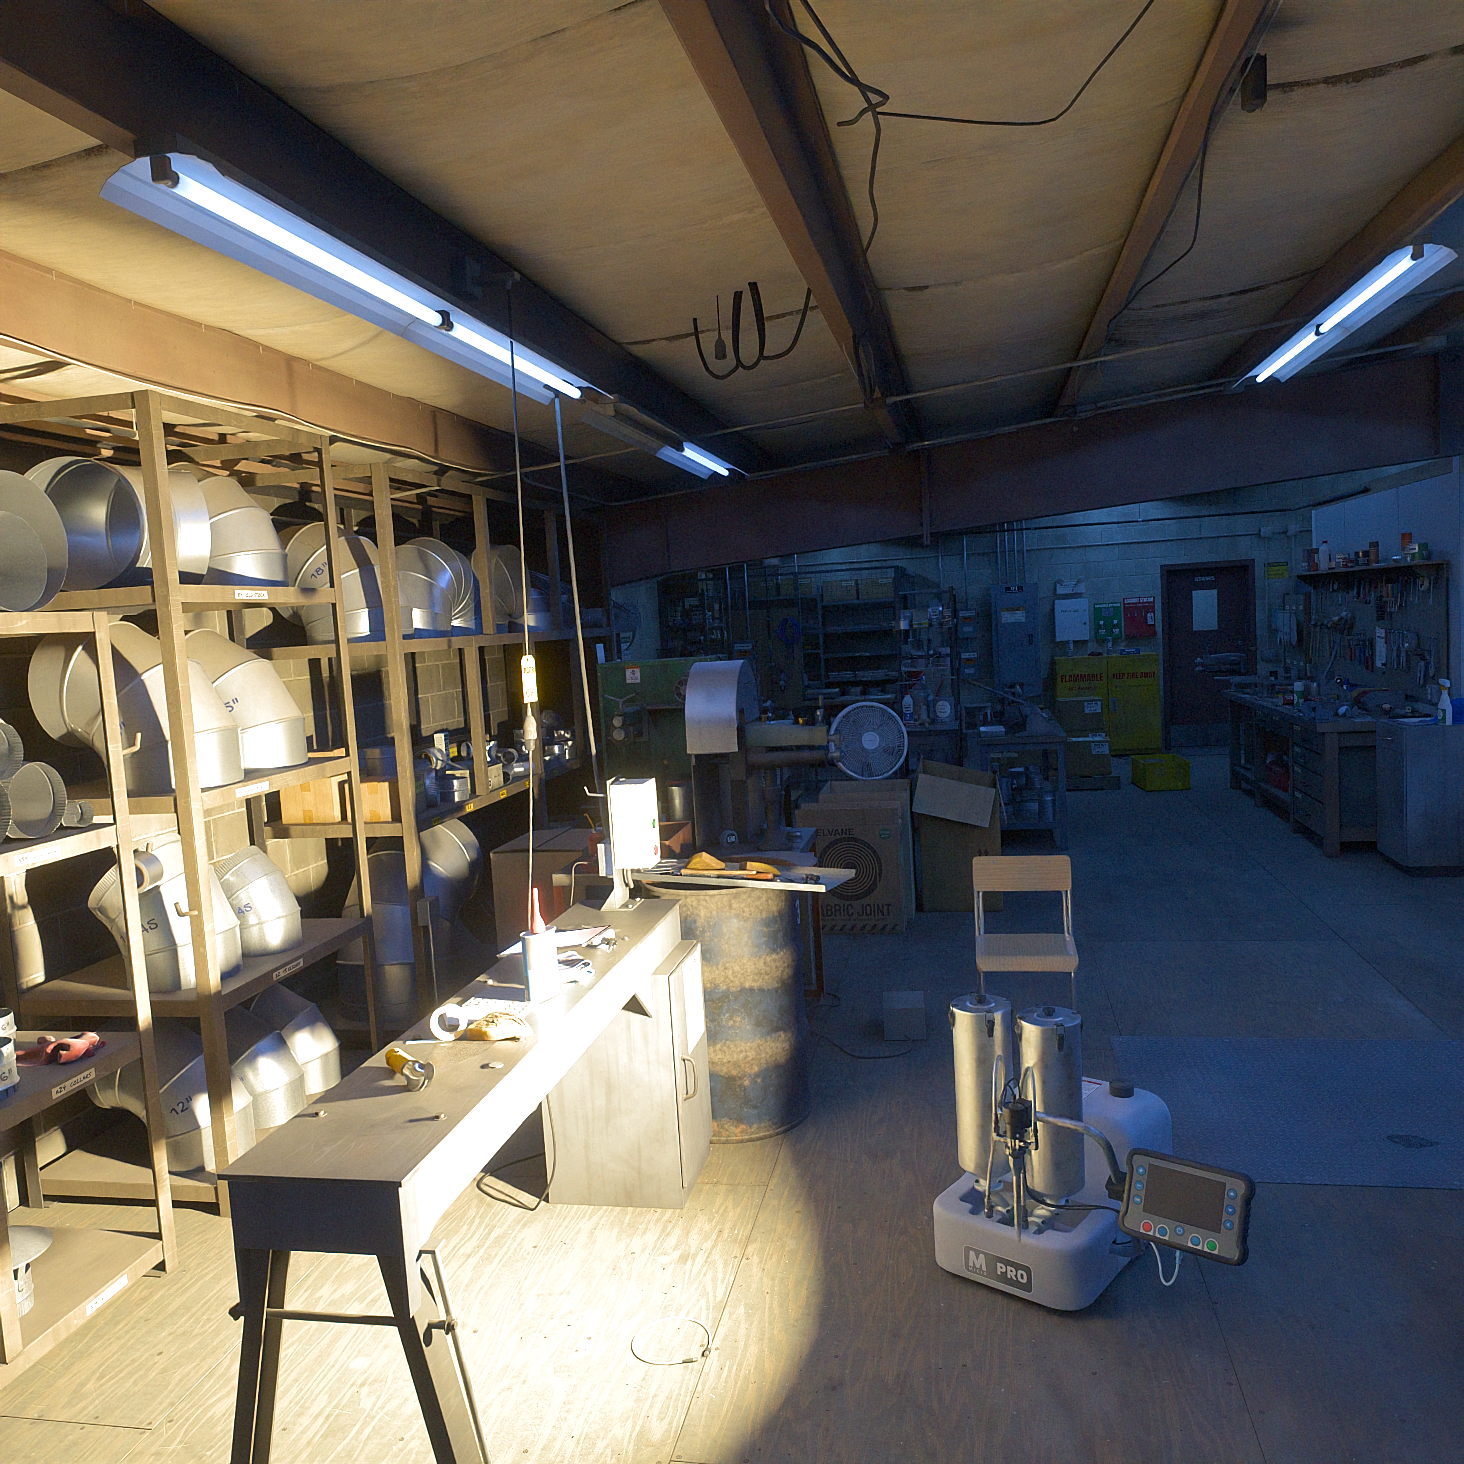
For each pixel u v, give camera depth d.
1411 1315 2.868
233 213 2.287
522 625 6.803
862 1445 2.537
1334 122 3.240
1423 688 7.792
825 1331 2.947
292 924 4.229
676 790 5.210
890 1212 3.509
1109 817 9.551
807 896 5.666
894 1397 2.685
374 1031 4.677
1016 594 13.400
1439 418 6.923
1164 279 4.863
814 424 6.905
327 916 5.789
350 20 2.018
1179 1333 2.853
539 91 2.436
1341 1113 3.971
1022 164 3.322
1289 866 7.516
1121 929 6.331
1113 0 2.422
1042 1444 2.507
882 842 6.466
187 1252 3.527
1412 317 6.489
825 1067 4.660
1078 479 7.435
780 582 14.075
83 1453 2.663
